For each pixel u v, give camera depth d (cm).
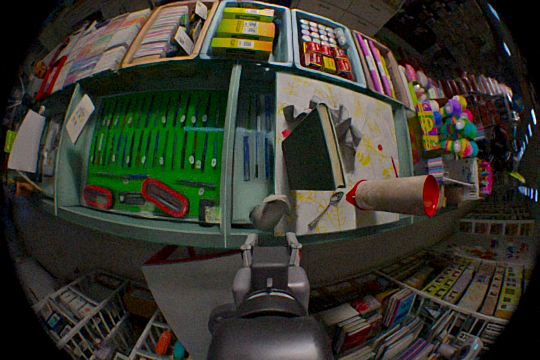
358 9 122.2
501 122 71.9
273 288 8.7
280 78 44.6
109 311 51.1
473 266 68.5
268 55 43.6
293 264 13.4
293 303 7.4
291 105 40.9
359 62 56.5
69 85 26.1
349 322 73.3
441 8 62.5
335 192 44.9
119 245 95.9
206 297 45.7
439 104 53.2
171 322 40.5
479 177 44.3
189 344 40.2
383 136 51.7
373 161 49.3
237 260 49.8
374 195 37.5
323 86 47.7
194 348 40.3
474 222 157.5
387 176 50.3
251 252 17.4
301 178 33.2
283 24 53.7
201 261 47.1
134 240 100.7
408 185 27.9
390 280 115.1
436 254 136.6
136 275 96.4
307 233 42.0
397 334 49.5
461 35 78.2
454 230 205.9
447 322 34.7
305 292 9.2
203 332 42.9
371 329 74.7
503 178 177.3
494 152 46.1
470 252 106.9
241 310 7.1
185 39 39.9
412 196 26.2
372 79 59.6
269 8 51.9
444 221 194.8
